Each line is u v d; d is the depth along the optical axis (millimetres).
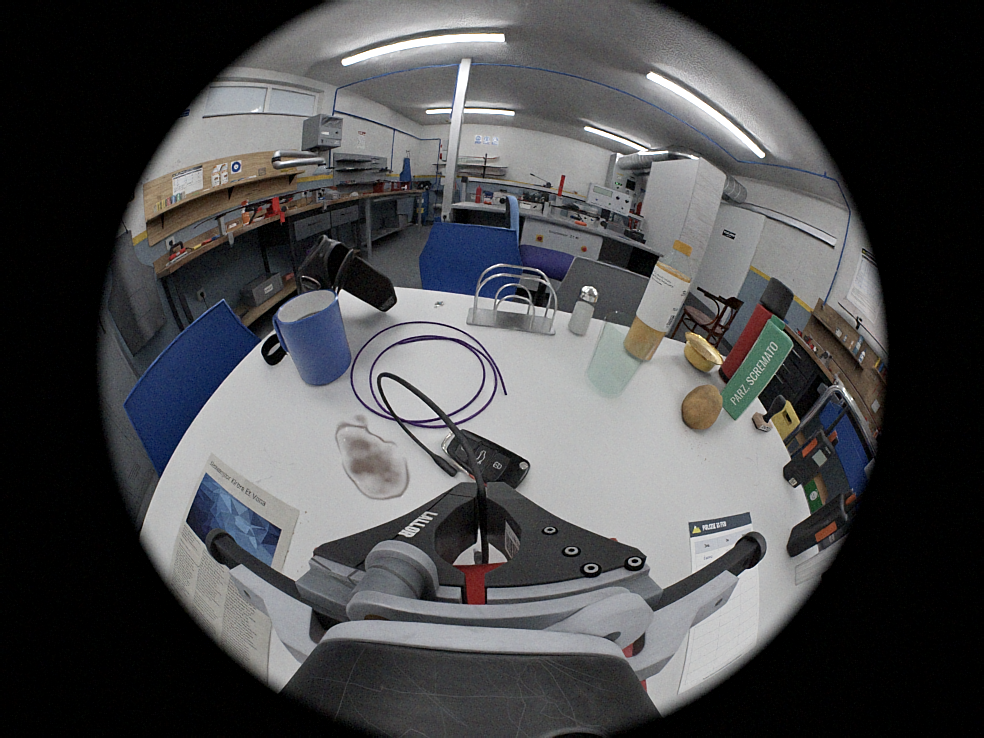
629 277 670
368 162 2552
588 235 1769
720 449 232
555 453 227
